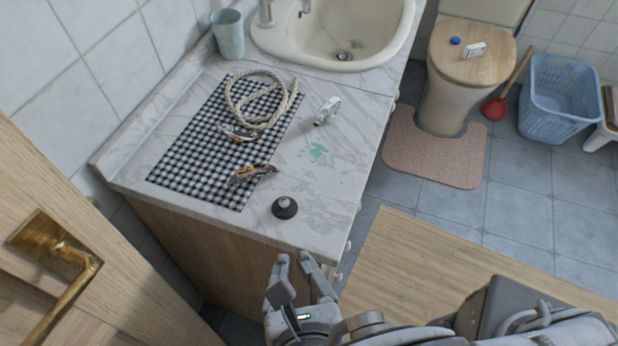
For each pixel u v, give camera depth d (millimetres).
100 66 600
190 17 788
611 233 1591
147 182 668
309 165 701
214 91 813
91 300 500
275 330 391
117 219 755
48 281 419
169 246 911
